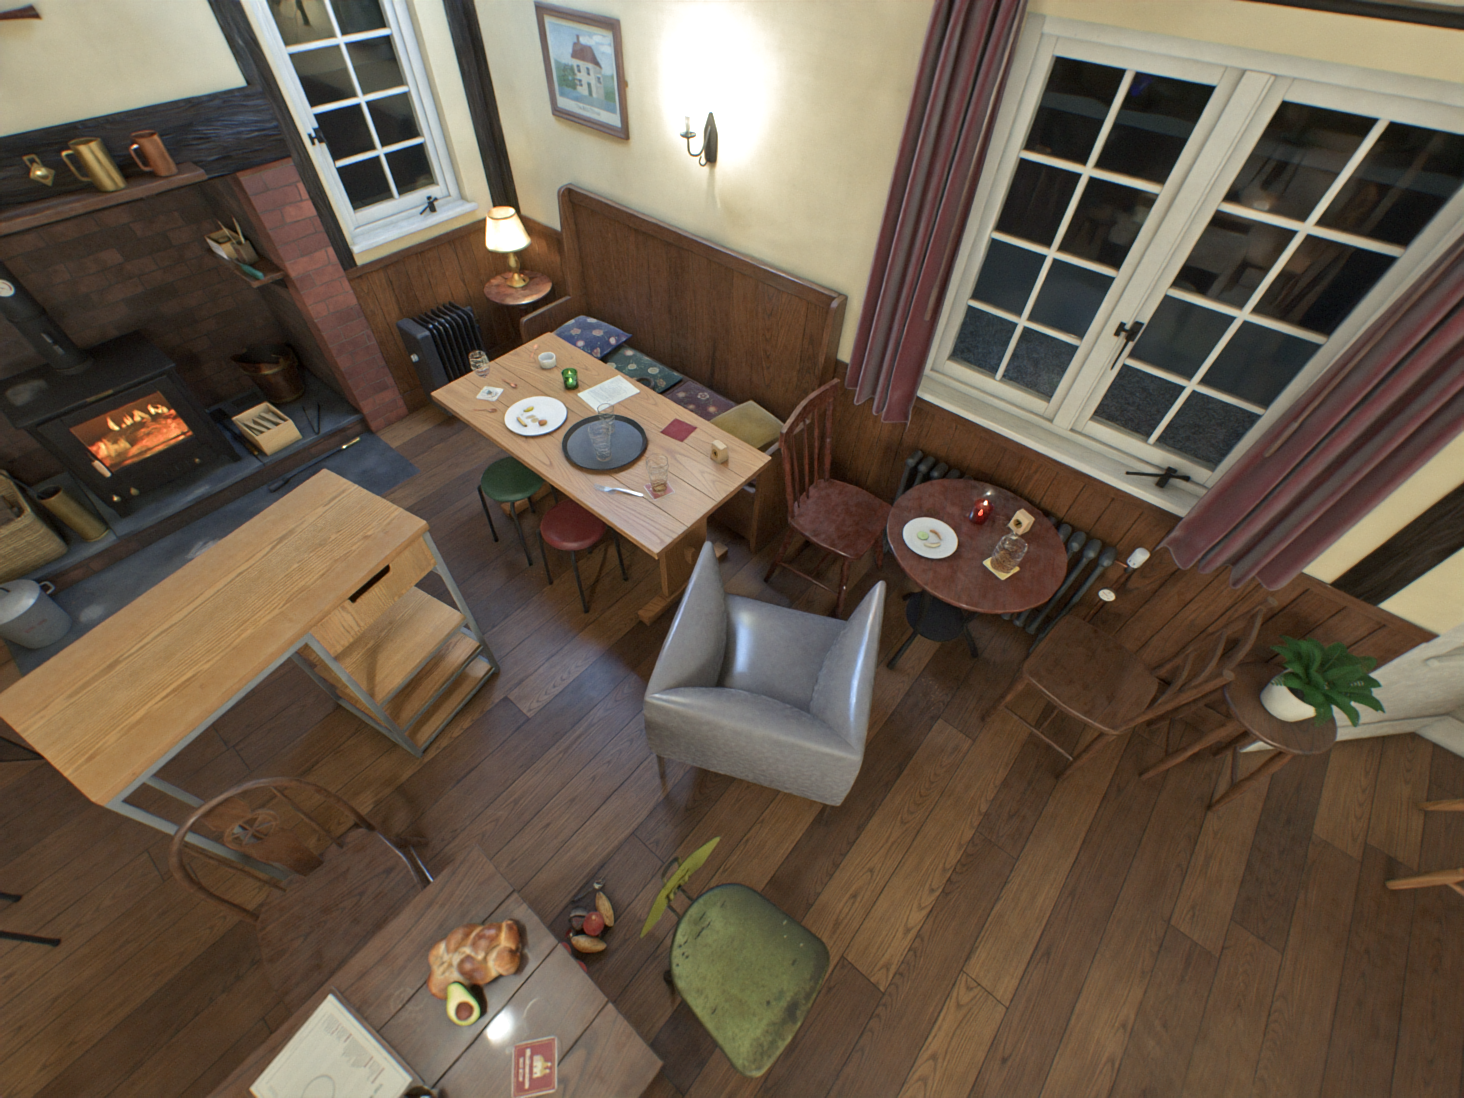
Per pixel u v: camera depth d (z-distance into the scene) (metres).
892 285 2.279
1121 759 2.569
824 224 2.428
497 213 3.514
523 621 2.955
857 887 2.254
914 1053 1.958
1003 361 2.383
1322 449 1.698
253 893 2.215
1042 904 2.227
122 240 3.065
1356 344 1.565
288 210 2.884
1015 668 2.831
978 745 2.598
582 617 2.973
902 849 2.337
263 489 3.476
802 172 2.361
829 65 2.074
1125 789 2.491
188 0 2.326
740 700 1.957
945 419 2.591
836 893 2.241
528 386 2.905
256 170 2.721
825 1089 1.901
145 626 1.768
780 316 2.787
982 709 2.701
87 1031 1.965
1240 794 2.300
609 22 2.499
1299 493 1.868
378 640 2.333
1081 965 2.112
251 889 2.223
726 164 2.559
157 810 2.389
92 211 2.395
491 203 3.622
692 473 2.548
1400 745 2.623
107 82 2.279
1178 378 2.032
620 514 2.398
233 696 1.675
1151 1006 2.043
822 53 2.066
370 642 2.327
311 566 1.912
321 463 3.616
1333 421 1.629
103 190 2.309
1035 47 1.755
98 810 2.386
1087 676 2.301
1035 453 2.402
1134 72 1.681
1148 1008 2.039
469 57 3.130
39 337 2.738
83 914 2.167
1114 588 2.536
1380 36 1.321
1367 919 2.211
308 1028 1.390
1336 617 2.051
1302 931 2.185
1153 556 2.345
